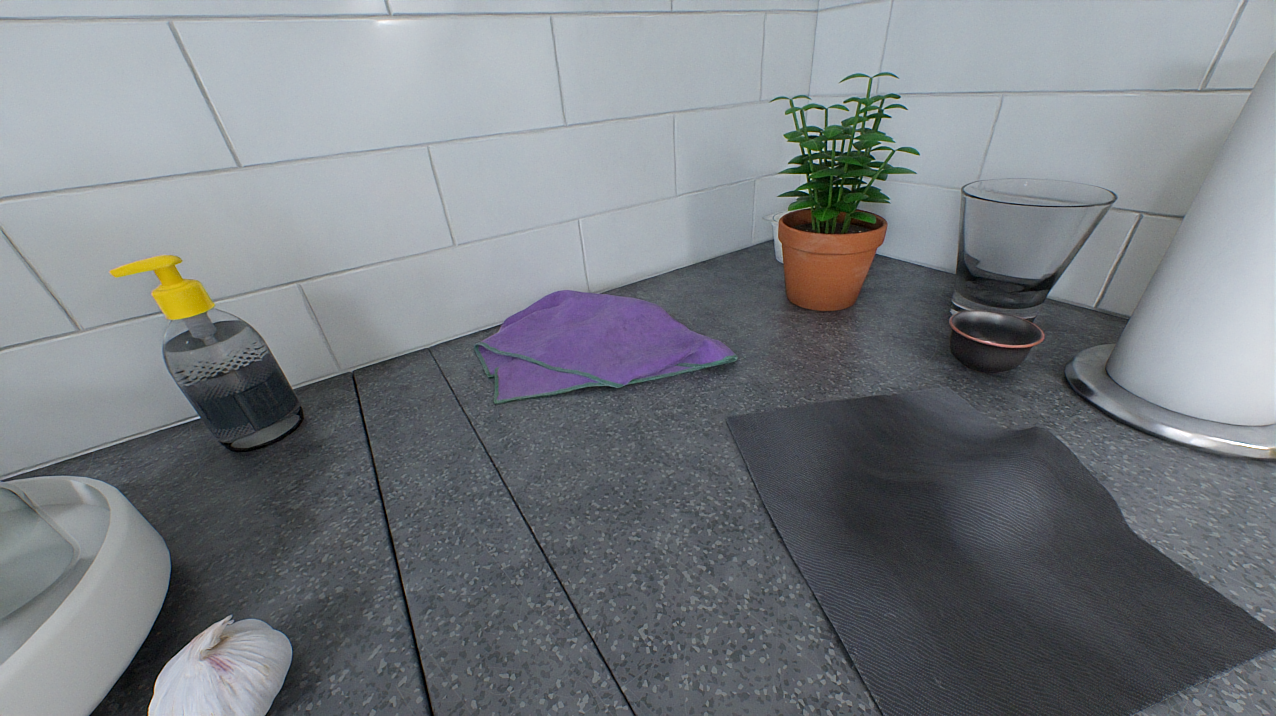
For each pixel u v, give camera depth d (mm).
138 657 255
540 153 521
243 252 415
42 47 314
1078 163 477
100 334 386
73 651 215
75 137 337
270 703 219
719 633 245
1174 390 342
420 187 470
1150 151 433
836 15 626
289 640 257
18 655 199
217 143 378
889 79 598
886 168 483
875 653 228
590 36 500
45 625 209
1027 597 248
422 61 430
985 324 445
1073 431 353
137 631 244
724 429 382
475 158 487
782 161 726
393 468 369
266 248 423
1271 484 300
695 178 649
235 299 426
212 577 295
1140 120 432
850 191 506
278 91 385
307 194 423
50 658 206
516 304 579
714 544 290
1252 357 308
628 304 547
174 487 368
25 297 355
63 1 311
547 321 548
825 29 645
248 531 325
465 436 397
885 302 558
